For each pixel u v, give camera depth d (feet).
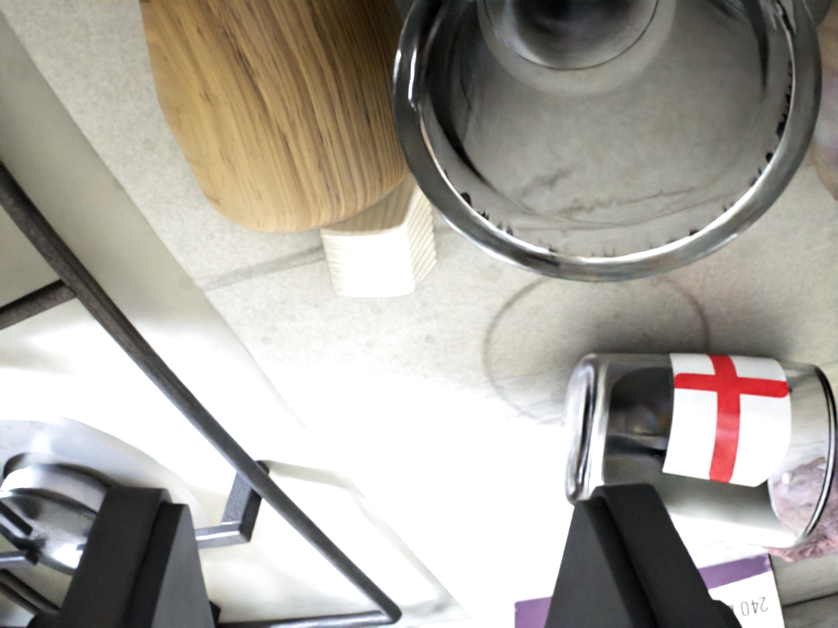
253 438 0.848
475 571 0.899
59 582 1.230
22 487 0.863
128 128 0.502
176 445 0.874
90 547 0.170
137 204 0.550
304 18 0.316
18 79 0.543
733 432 0.502
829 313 0.571
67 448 0.888
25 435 0.880
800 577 0.884
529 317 0.600
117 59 0.464
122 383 0.801
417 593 1.091
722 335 0.598
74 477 0.916
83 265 0.682
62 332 0.751
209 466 0.898
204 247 0.574
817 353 0.604
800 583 0.896
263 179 0.359
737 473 0.498
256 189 0.365
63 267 0.619
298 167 0.355
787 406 0.505
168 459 0.897
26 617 1.408
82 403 0.835
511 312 0.598
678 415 0.514
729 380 0.526
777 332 0.591
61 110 0.563
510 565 0.883
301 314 0.616
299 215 0.376
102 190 0.619
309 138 0.347
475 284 0.580
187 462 0.897
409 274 0.514
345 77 0.338
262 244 0.568
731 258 0.543
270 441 0.849
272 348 0.647
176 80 0.334
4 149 0.592
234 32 0.312
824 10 0.402
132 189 0.539
